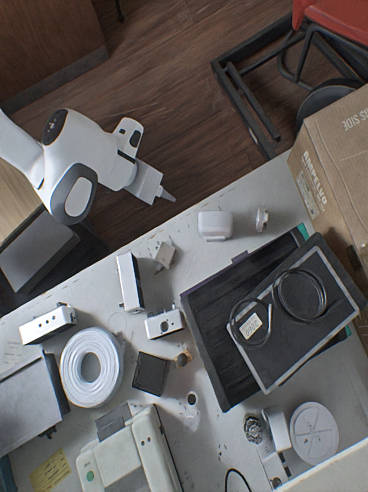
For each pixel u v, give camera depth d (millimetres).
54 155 824
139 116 2088
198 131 2052
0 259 1774
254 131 1712
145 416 1035
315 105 1749
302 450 1107
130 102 2102
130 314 1218
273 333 921
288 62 2064
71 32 1881
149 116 2083
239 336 927
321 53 1873
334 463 594
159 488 1004
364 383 1142
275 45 2082
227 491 1131
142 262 1237
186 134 2055
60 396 1159
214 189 2004
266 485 1126
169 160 2043
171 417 1168
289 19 2009
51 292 1246
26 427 1126
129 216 2019
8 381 1147
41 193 881
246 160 2011
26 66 1920
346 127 1007
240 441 1146
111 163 881
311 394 1148
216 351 947
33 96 2099
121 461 1019
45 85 2074
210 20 2129
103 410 1186
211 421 1158
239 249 1219
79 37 1926
